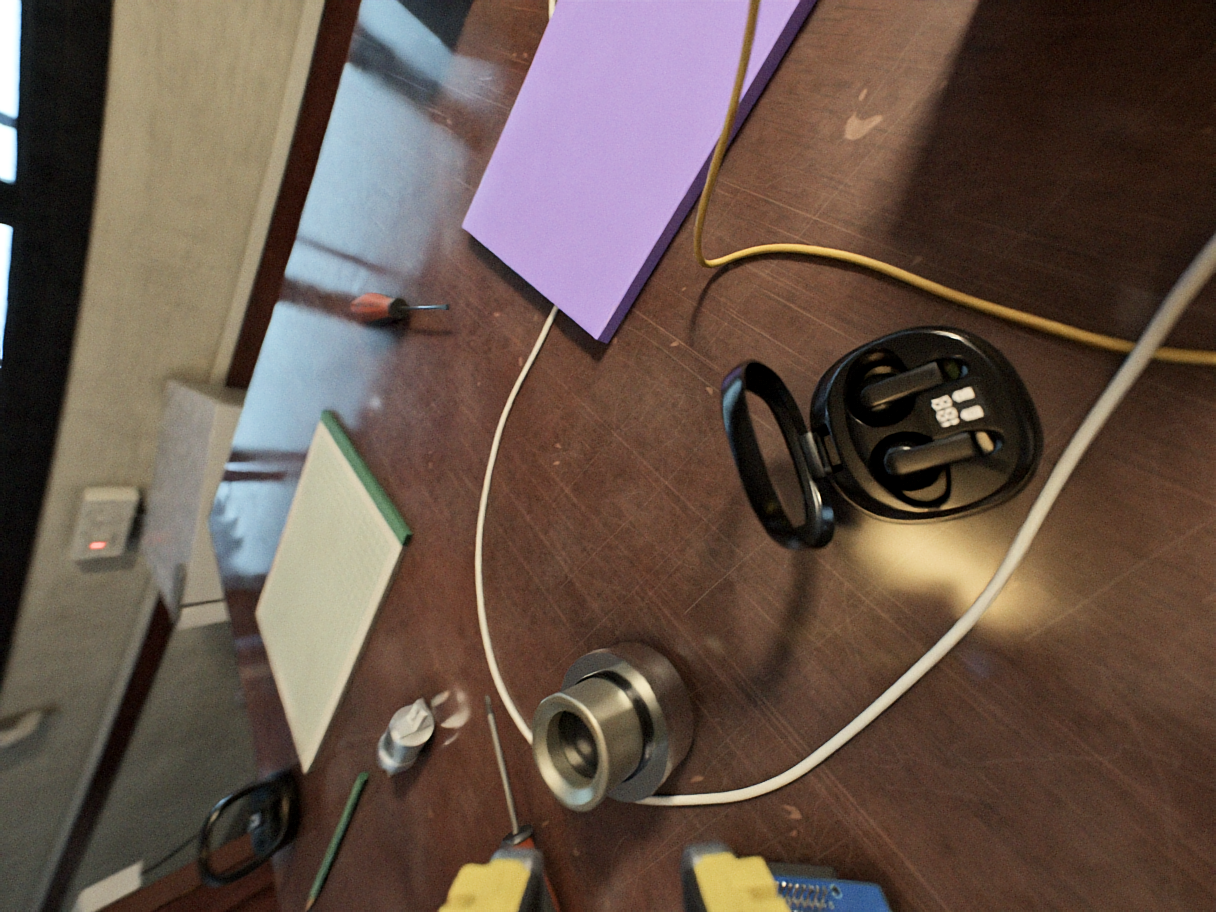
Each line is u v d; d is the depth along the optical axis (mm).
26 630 1407
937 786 157
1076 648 140
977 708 152
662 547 228
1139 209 140
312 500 482
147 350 1152
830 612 180
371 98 473
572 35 280
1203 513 129
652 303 242
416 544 365
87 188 948
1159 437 134
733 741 200
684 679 216
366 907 367
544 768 190
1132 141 142
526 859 117
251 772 2546
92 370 1119
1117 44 147
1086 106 149
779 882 175
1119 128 144
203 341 1204
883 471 158
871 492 154
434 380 365
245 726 2272
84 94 885
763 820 190
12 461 1141
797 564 189
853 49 191
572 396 273
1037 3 158
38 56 841
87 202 958
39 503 1221
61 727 1680
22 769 1698
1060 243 149
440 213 378
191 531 934
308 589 471
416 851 334
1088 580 140
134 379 1173
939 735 158
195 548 917
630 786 194
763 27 205
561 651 264
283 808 439
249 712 560
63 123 891
